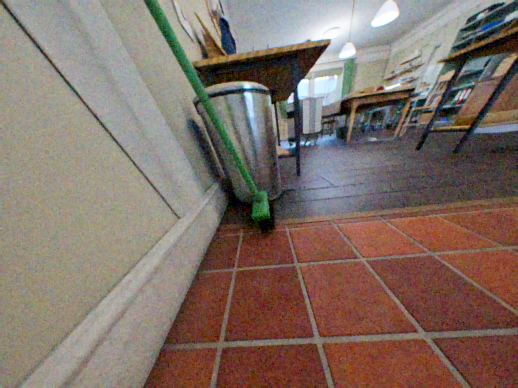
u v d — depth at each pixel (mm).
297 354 216
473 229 392
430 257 333
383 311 251
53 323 150
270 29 2832
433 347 206
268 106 487
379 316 245
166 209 337
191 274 355
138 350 208
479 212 451
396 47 3981
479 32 2502
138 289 224
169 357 231
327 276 322
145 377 211
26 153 153
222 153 548
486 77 2309
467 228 398
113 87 257
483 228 391
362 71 4435
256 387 193
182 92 518
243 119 456
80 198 190
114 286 209
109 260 209
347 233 439
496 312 231
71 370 145
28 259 143
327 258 365
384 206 547
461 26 2739
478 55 989
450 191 587
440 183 661
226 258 408
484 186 589
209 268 383
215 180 678
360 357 205
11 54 155
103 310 185
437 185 647
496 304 240
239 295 308
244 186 622
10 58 154
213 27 1338
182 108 497
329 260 361
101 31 254
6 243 133
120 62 280
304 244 419
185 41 630
